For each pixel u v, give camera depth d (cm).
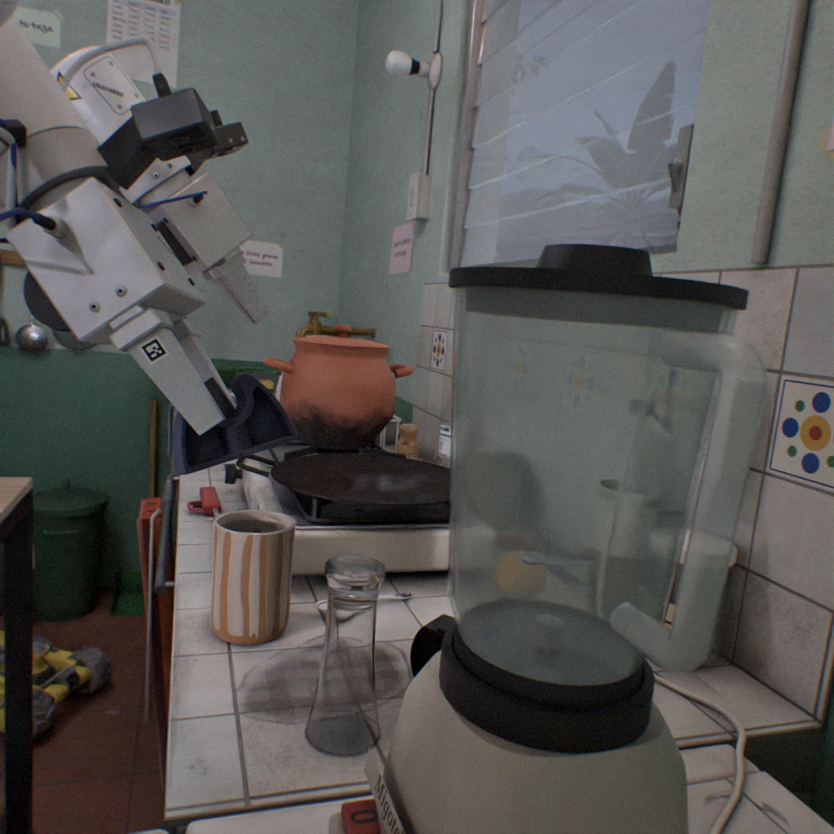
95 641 234.2
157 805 161.8
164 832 44.4
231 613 69.9
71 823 154.2
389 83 222.4
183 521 108.6
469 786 32.6
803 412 68.6
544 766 32.2
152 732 188.5
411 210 182.6
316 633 75.0
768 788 53.9
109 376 263.9
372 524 91.8
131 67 248.5
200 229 69.3
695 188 85.6
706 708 66.7
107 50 43.9
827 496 65.7
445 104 172.0
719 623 78.2
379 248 227.3
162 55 250.8
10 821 115.8
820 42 69.1
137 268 40.2
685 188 87.3
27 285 42.3
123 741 183.7
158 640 149.9
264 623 70.7
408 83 202.5
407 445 163.2
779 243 73.1
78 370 260.2
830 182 67.5
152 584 147.4
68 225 39.8
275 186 270.8
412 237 193.4
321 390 116.8
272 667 67.3
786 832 49.3
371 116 243.5
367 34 253.4
